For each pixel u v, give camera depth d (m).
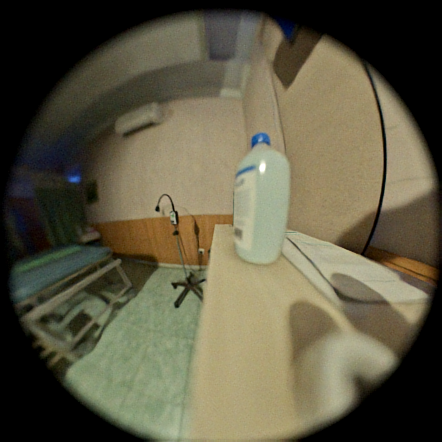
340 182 0.117
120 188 0.845
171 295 0.787
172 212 0.604
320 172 0.170
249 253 0.108
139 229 1.070
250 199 0.090
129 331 0.292
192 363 0.228
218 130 0.743
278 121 0.271
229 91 0.459
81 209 0.720
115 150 0.617
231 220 1.119
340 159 0.095
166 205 1.013
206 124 0.701
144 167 0.813
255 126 0.525
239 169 0.098
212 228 1.137
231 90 0.446
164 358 0.217
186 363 0.222
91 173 0.620
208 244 1.205
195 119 0.659
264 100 0.275
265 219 0.086
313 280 0.059
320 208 0.200
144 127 0.576
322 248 0.118
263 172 0.074
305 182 0.244
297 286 0.061
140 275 0.982
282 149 0.334
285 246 0.153
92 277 0.248
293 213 0.340
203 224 1.114
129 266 1.111
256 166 0.076
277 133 0.321
